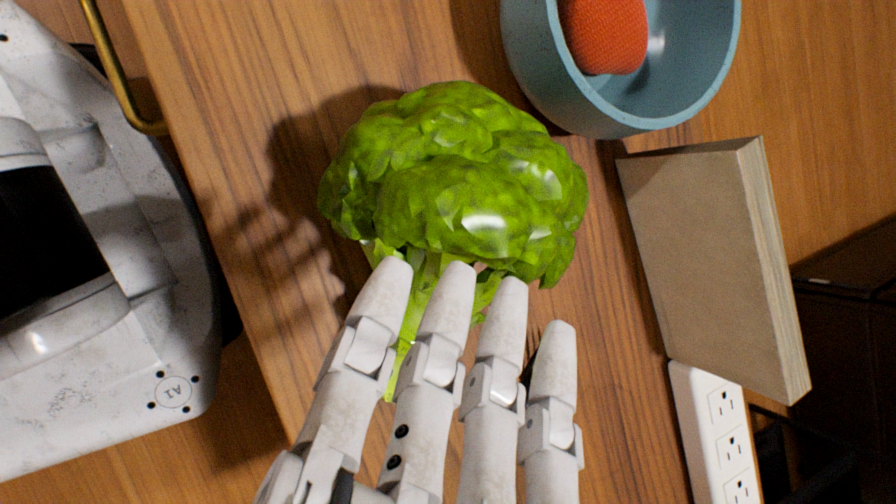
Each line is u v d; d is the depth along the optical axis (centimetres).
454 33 33.1
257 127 29.0
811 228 167.3
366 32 30.9
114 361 60.6
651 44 36.3
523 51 29.0
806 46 158.0
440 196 19.1
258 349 30.2
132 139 64.0
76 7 86.4
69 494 92.8
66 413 59.2
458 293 14.9
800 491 126.2
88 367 59.6
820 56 161.0
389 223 20.3
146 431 63.1
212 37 27.7
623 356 41.3
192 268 68.0
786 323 32.3
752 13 147.8
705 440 41.7
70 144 63.3
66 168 63.4
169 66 27.1
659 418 43.5
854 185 174.0
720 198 31.6
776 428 151.9
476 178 19.3
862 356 139.8
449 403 12.5
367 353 12.2
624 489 42.7
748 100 150.5
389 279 13.8
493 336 15.0
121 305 48.3
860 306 137.0
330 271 31.4
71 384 59.1
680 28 35.2
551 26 26.4
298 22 29.3
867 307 135.6
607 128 30.2
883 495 147.6
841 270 149.8
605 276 39.8
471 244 19.4
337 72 30.5
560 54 26.8
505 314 15.6
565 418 14.6
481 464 12.0
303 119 30.0
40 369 57.8
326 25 30.0
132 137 63.9
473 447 12.5
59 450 59.3
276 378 30.8
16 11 54.5
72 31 86.5
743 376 36.0
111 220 65.8
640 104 35.6
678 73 35.0
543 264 20.9
